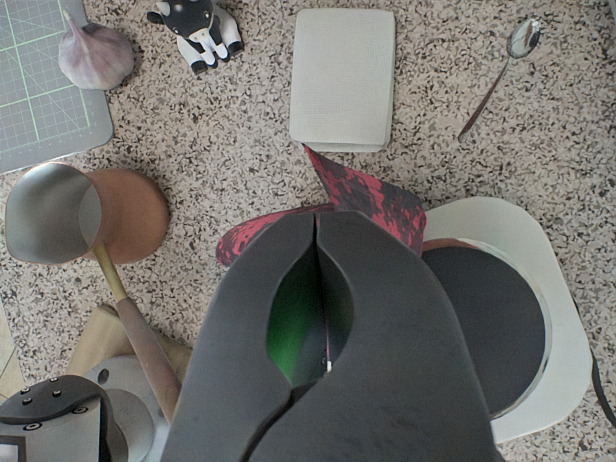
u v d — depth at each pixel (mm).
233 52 358
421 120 355
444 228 296
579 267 343
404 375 88
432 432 78
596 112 342
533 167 346
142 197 343
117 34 353
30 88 385
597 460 340
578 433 342
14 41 387
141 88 379
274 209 367
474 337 286
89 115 380
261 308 106
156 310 376
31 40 386
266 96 368
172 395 245
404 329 97
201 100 373
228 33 357
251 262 124
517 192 347
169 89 376
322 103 335
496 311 284
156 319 376
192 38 327
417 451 76
